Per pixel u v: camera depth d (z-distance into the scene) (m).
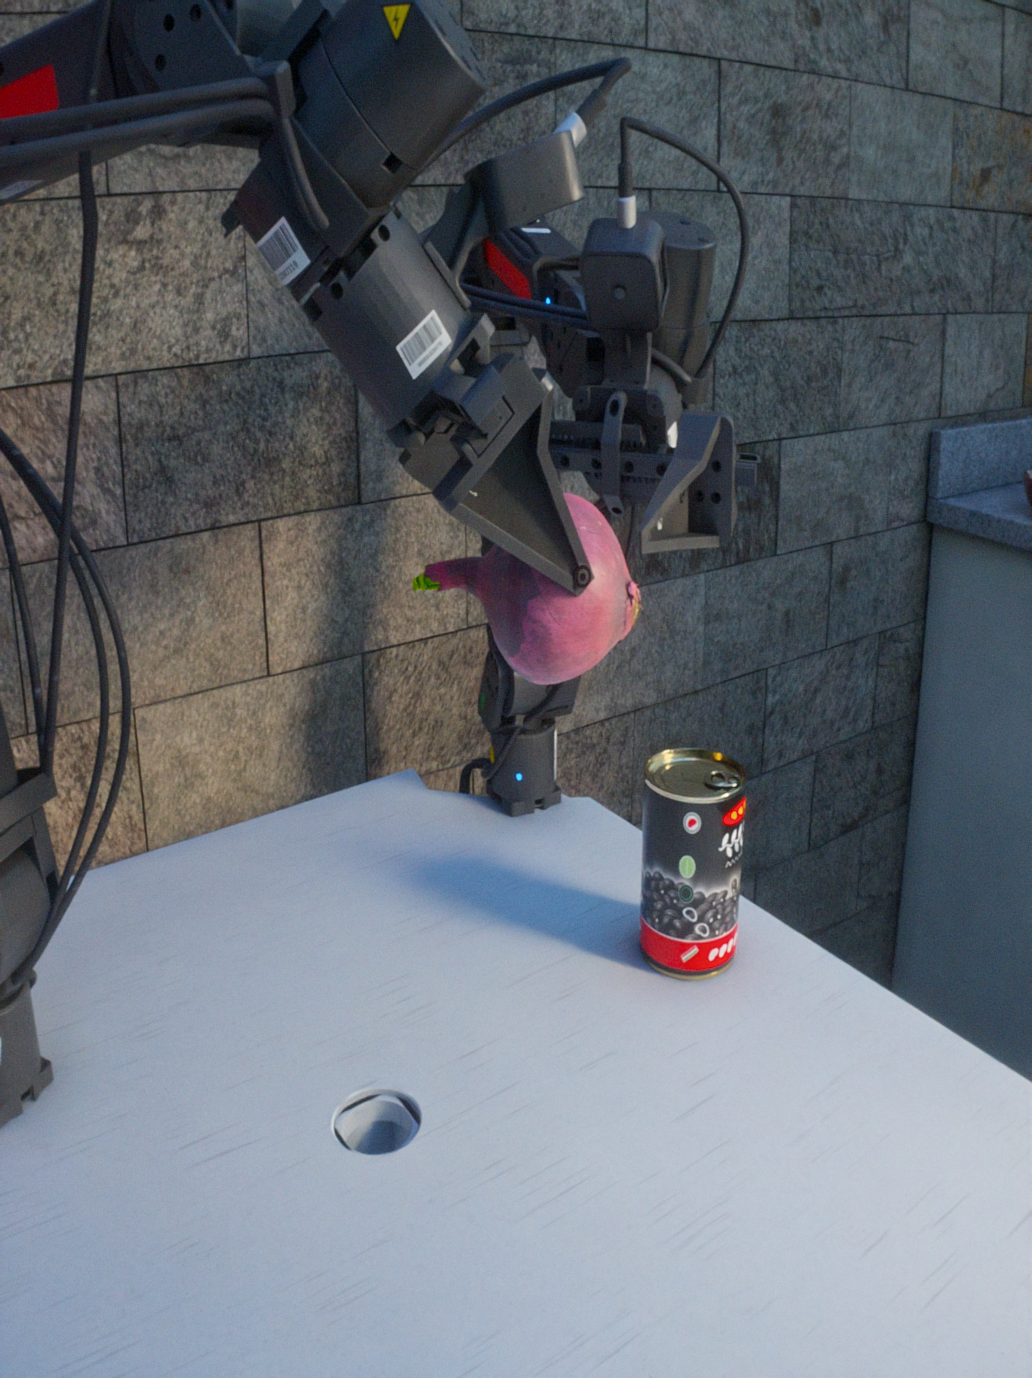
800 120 1.322
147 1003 0.751
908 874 1.751
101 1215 0.579
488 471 0.466
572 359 0.746
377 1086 0.676
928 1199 0.575
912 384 1.541
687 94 1.222
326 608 1.106
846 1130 0.627
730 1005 0.739
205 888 0.886
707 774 0.766
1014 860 1.566
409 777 1.063
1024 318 1.669
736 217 1.295
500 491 0.470
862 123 1.383
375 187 0.448
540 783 0.988
